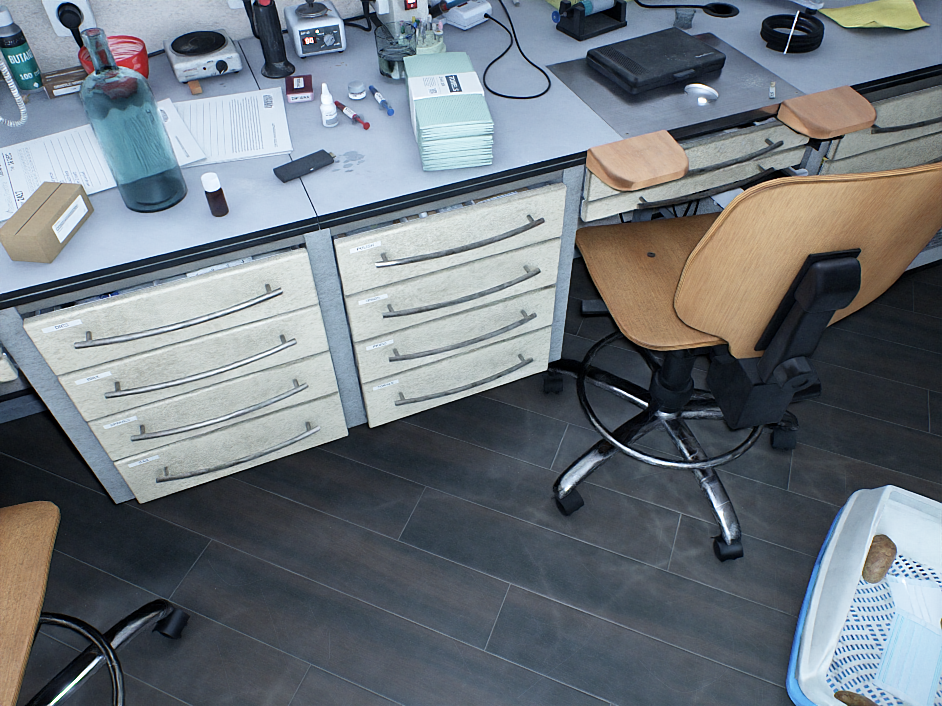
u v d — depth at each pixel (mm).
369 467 1694
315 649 1403
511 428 1769
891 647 1332
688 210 1786
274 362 1195
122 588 1493
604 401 1825
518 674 1368
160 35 1356
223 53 1279
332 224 1028
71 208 972
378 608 1459
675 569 1511
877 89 1292
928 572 1439
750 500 1623
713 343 1250
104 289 1004
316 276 1133
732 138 1260
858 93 1232
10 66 1230
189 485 1322
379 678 1365
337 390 1305
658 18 1460
